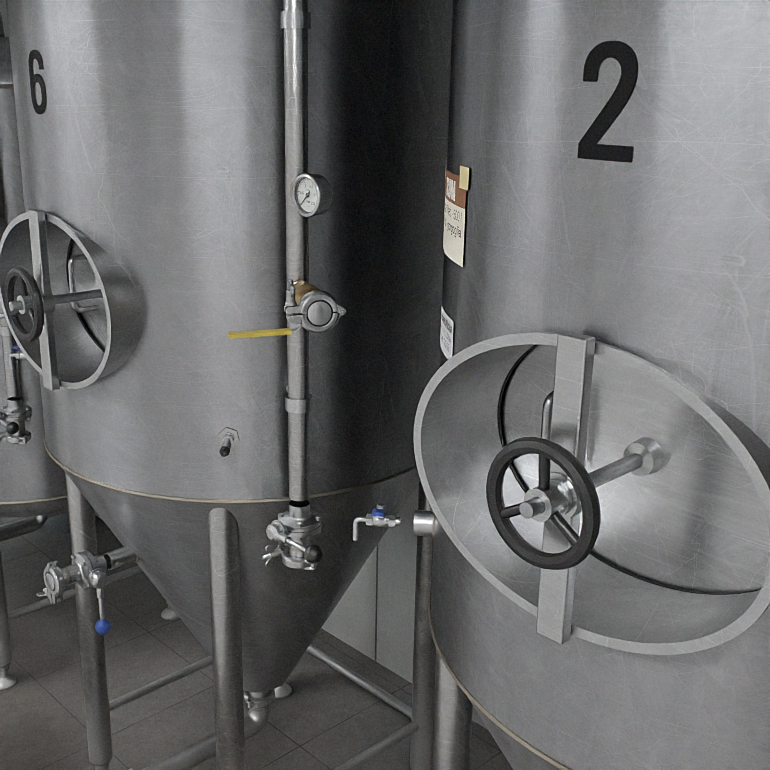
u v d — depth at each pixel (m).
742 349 0.909
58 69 1.698
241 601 2.101
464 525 1.196
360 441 1.888
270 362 1.769
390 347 1.877
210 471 1.822
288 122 1.559
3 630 2.925
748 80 0.849
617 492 1.184
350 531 2.032
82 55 1.658
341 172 1.714
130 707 2.898
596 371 1.172
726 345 0.915
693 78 0.873
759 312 0.894
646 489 1.153
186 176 1.664
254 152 1.656
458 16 1.161
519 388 1.263
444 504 1.199
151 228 1.701
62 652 3.167
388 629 3.071
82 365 1.985
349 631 3.222
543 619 1.078
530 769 1.251
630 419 1.150
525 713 1.174
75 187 1.744
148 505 1.890
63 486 2.825
